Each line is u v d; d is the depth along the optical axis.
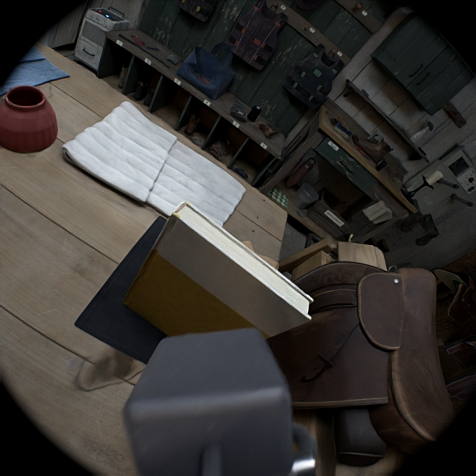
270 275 0.251
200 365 0.054
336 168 1.706
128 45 1.564
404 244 2.554
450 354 1.646
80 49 1.790
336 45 1.602
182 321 0.343
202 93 1.724
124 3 1.700
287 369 0.540
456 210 2.145
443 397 0.402
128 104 0.604
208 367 0.053
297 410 0.518
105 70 1.805
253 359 0.055
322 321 0.553
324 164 2.231
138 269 0.427
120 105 0.596
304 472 0.060
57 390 0.274
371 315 0.506
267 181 2.135
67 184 0.437
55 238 0.375
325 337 0.517
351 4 1.390
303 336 0.565
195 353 0.060
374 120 1.877
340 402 0.399
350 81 1.724
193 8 1.552
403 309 0.522
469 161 1.750
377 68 1.637
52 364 0.287
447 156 1.817
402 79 1.463
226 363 0.054
